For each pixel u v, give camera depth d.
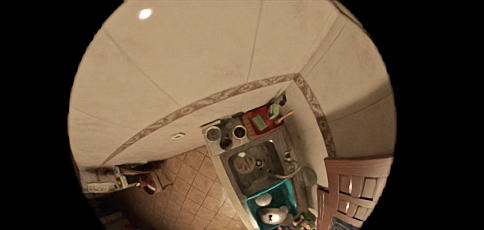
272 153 0.708
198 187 1.360
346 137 0.189
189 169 1.436
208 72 0.212
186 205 1.253
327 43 0.122
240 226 1.133
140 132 0.298
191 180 1.389
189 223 1.123
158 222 1.015
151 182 0.909
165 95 0.213
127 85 0.107
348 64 0.090
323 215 0.233
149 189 0.874
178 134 0.517
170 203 1.238
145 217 0.984
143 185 0.794
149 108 0.218
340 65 0.126
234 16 0.087
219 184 1.379
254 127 0.646
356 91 0.102
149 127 0.308
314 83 0.292
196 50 0.138
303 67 0.307
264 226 0.448
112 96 0.089
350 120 0.160
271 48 0.186
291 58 0.239
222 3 0.057
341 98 0.182
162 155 1.020
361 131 0.108
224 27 0.108
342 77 0.142
